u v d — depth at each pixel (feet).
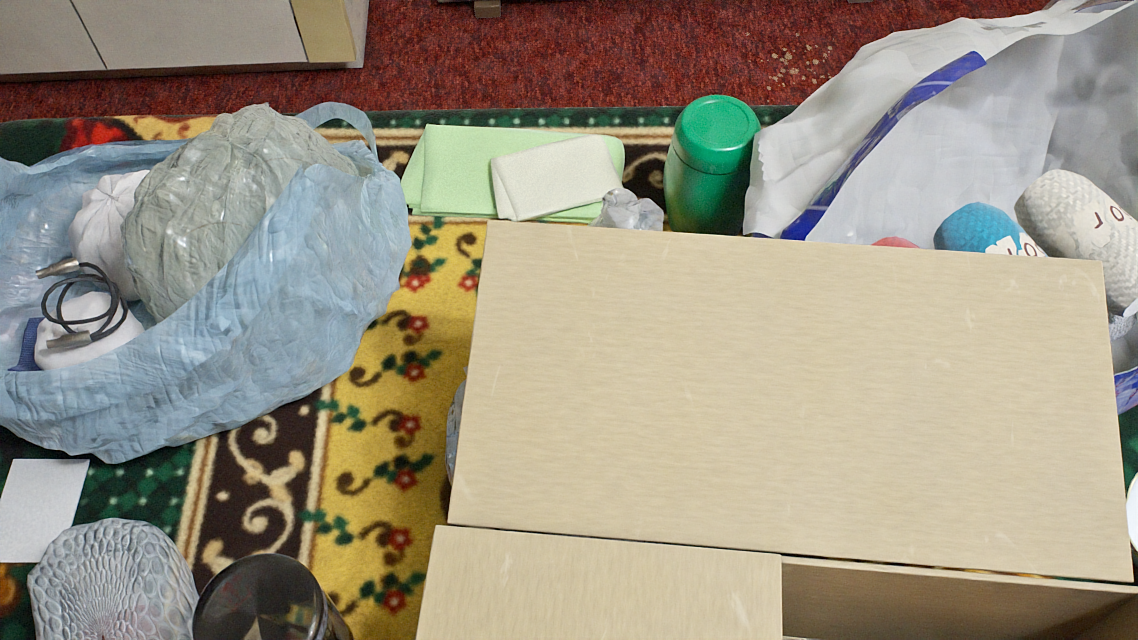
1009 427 1.837
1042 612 1.856
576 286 1.960
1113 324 2.298
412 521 2.283
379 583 2.210
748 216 2.216
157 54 6.101
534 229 2.006
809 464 1.825
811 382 1.878
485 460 1.846
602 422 1.864
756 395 1.873
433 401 2.443
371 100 6.361
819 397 1.868
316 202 2.060
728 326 1.922
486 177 2.768
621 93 6.365
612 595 1.717
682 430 1.854
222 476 2.347
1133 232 2.141
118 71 6.449
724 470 1.826
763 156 2.270
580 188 2.709
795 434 1.845
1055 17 2.160
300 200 2.039
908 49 2.178
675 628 1.686
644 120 2.867
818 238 2.492
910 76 2.099
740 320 1.925
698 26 6.674
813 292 1.941
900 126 2.481
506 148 2.817
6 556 2.244
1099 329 1.897
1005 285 1.934
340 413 2.429
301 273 2.127
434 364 2.497
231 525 2.284
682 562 1.745
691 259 1.973
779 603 1.706
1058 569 1.747
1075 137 2.493
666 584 1.725
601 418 1.866
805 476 1.817
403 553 2.245
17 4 5.752
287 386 2.292
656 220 2.722
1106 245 2.142
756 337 1.912
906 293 1.934
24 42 5.980
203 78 6.480
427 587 1.728
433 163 2.792
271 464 2.361
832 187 2.044
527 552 1.758
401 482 2.333
